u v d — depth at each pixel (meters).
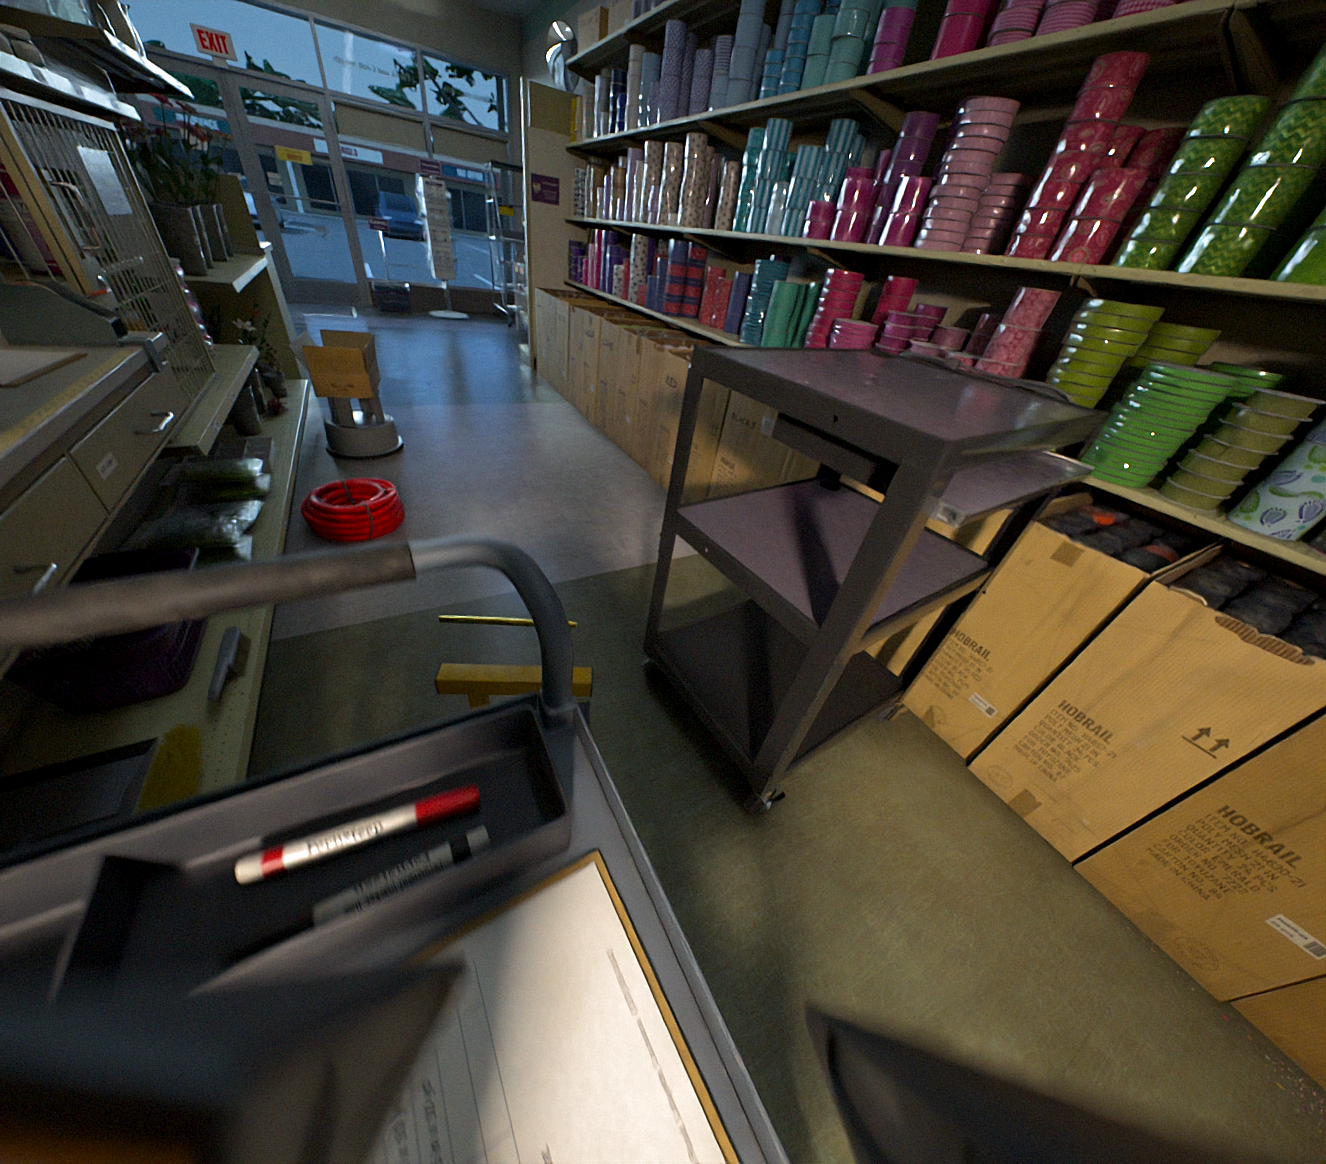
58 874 0.237
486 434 3.165
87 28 1.448
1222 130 1.048
